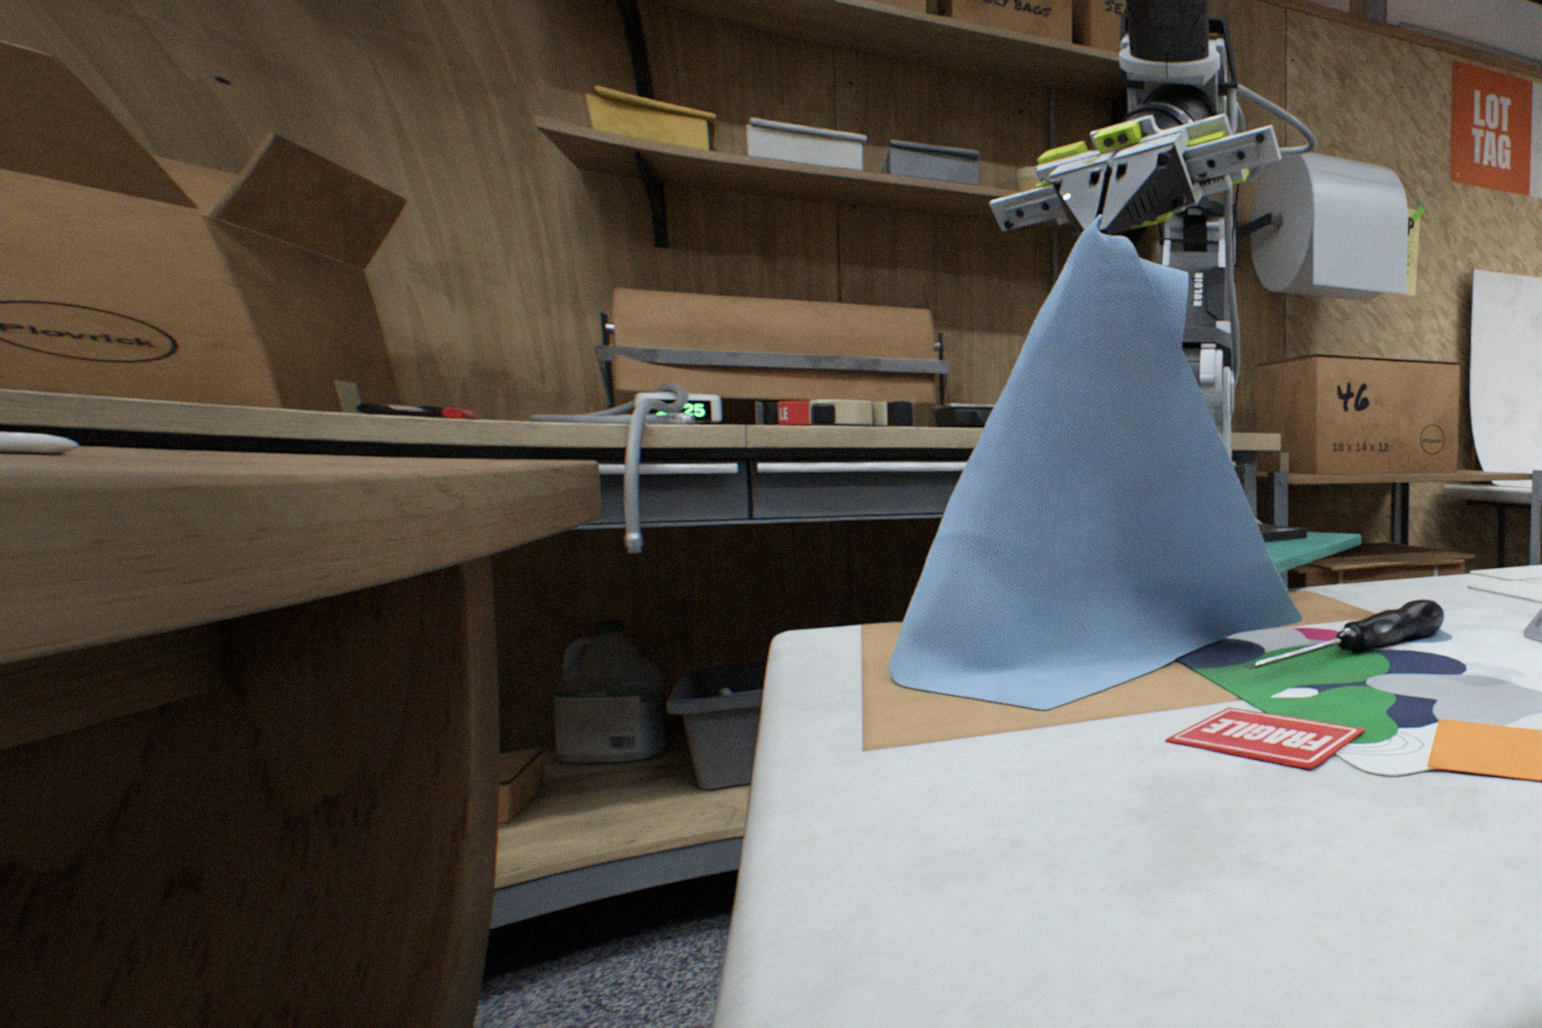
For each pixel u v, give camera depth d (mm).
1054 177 581
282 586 278
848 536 2272
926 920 249
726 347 1912
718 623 2137
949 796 337
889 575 2315
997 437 524
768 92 2098
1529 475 2479
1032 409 527
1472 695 470
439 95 1877
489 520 390
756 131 1869
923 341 2109
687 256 2048
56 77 1335
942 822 314
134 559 246
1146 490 563
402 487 328
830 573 2248
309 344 1484
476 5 1897
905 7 1997
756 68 2084
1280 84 2740
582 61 1951
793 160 1906
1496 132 3156
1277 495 2090
